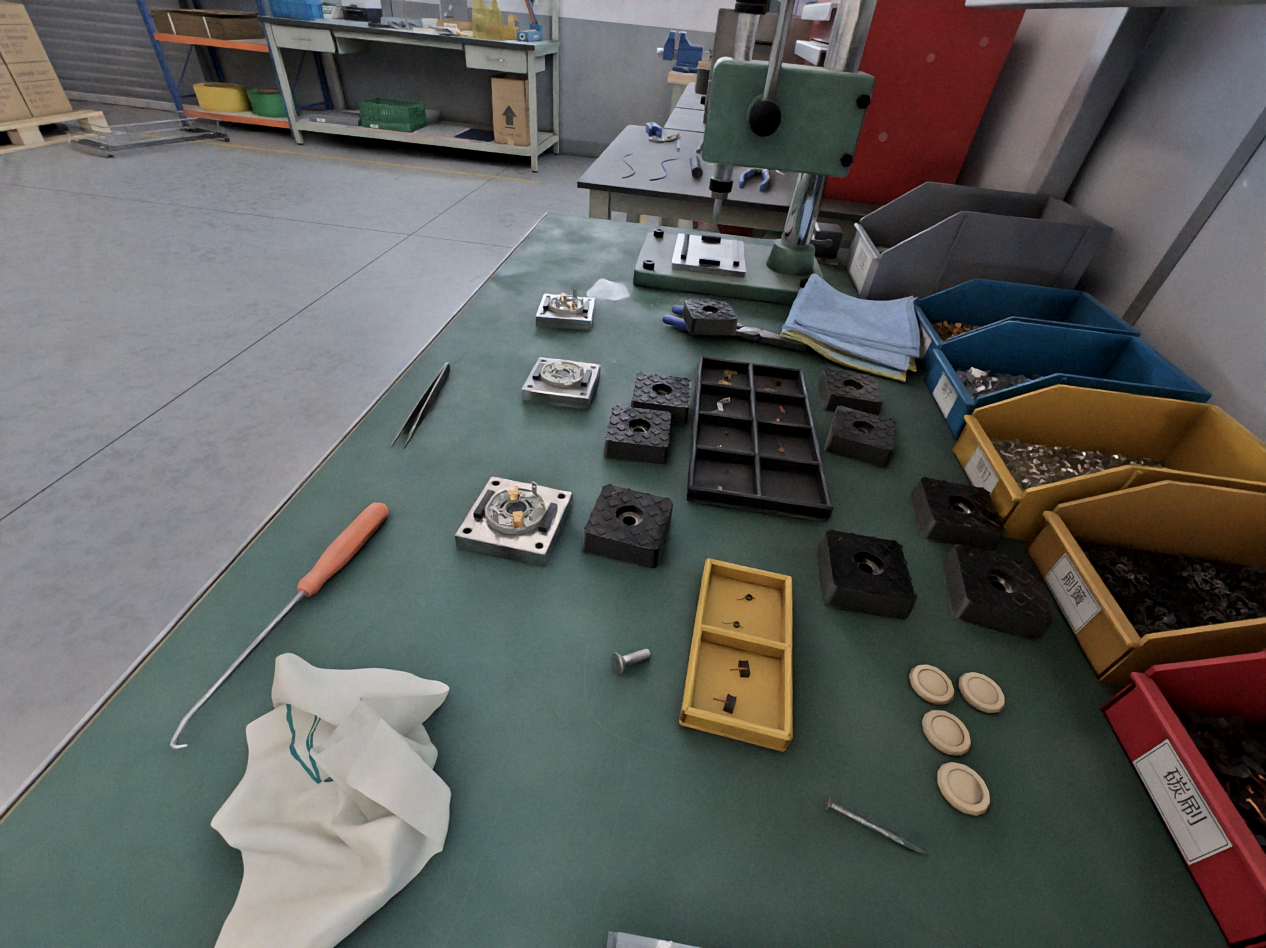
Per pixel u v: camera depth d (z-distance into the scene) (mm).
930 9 890
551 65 4550
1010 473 426
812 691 302
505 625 319
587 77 4569
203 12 4150
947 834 253
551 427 469
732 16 1455
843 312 661
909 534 403
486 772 258
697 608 330
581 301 621
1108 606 316
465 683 290
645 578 353
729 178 698
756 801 258
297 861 222
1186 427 444
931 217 783
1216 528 365
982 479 436
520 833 240
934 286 699
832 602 344
